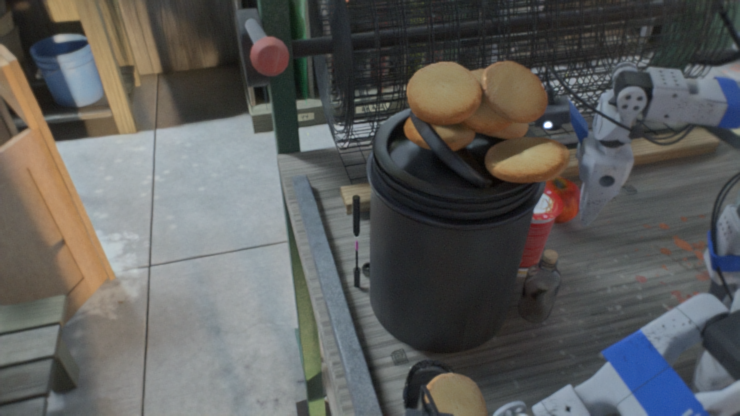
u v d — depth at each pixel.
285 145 0.940
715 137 0.990
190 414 1.429
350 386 0.573
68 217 1.576
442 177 0.531
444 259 0.531
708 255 0.633
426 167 0.544
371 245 0.616
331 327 0.654
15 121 2.312
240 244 1.921
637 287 0.711
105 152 2.353
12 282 1.433
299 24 2.464
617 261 0.747
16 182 1.395
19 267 1.453
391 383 0.600
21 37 2.615
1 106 1.862
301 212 0.791
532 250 0.686
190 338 1.613
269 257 1.872
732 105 0.490
